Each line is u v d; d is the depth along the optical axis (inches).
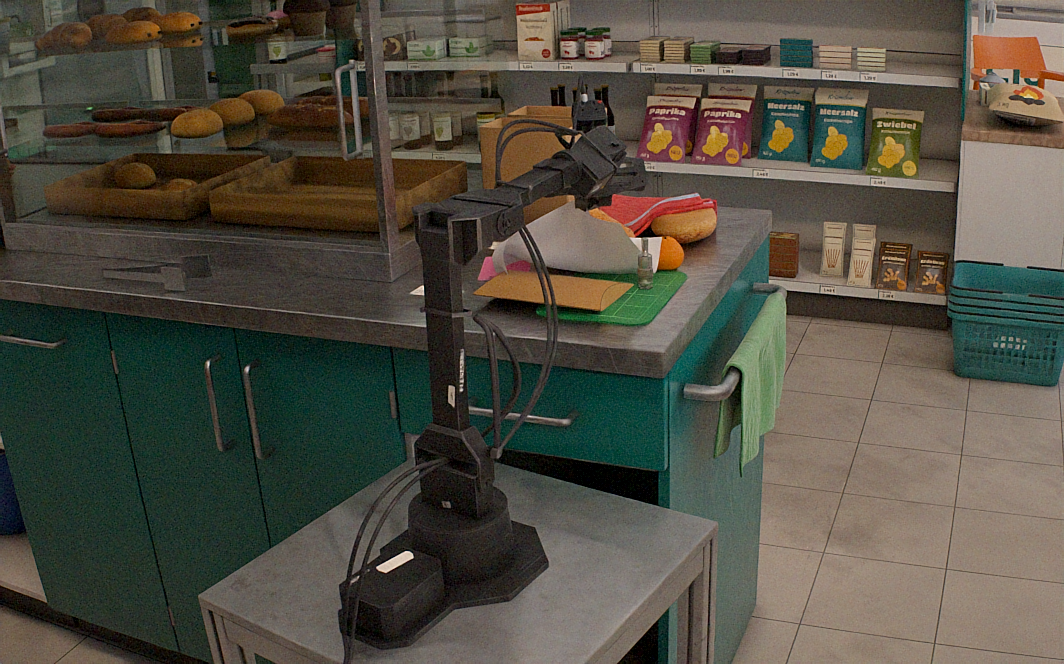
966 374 138.13
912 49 154.83
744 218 81.98
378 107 67.89
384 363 67.50
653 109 164.21
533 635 49.47
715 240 77.18
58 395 80.75
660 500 64.47
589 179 56.71
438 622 50.60
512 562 54.52
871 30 156.16
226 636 53.01
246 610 51.84
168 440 77.46
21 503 87.88
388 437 69.45
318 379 69.95
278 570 55.09
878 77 146.33
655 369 59.79
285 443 73.02
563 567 54.54
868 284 155.02
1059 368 132.97
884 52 146.23
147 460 79.16
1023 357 134.36
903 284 153.19
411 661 47.98
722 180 173.34
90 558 86.52
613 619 50.32
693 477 69.08
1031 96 139.95
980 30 149.62
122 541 83.89
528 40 165.16
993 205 142.80
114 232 79.87
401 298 68.98
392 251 71.57
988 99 156.02
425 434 53.05
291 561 55.85
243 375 70.26
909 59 155.53
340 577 54.39
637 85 172.97
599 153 57.93
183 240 77.45
